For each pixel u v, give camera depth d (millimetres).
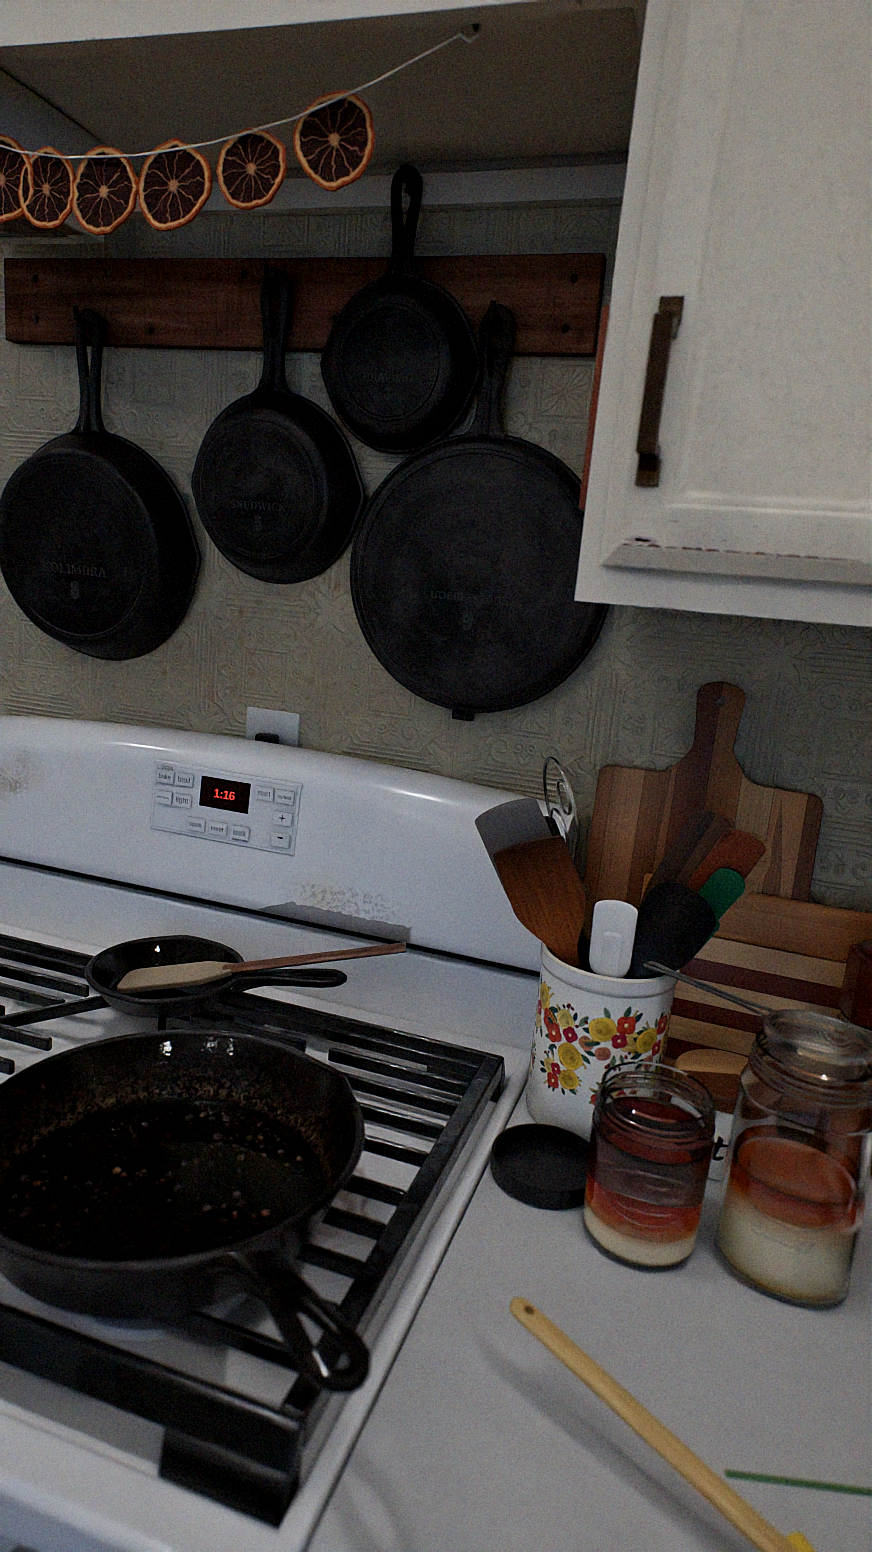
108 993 883
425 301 922
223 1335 557
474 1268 662
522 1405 559
